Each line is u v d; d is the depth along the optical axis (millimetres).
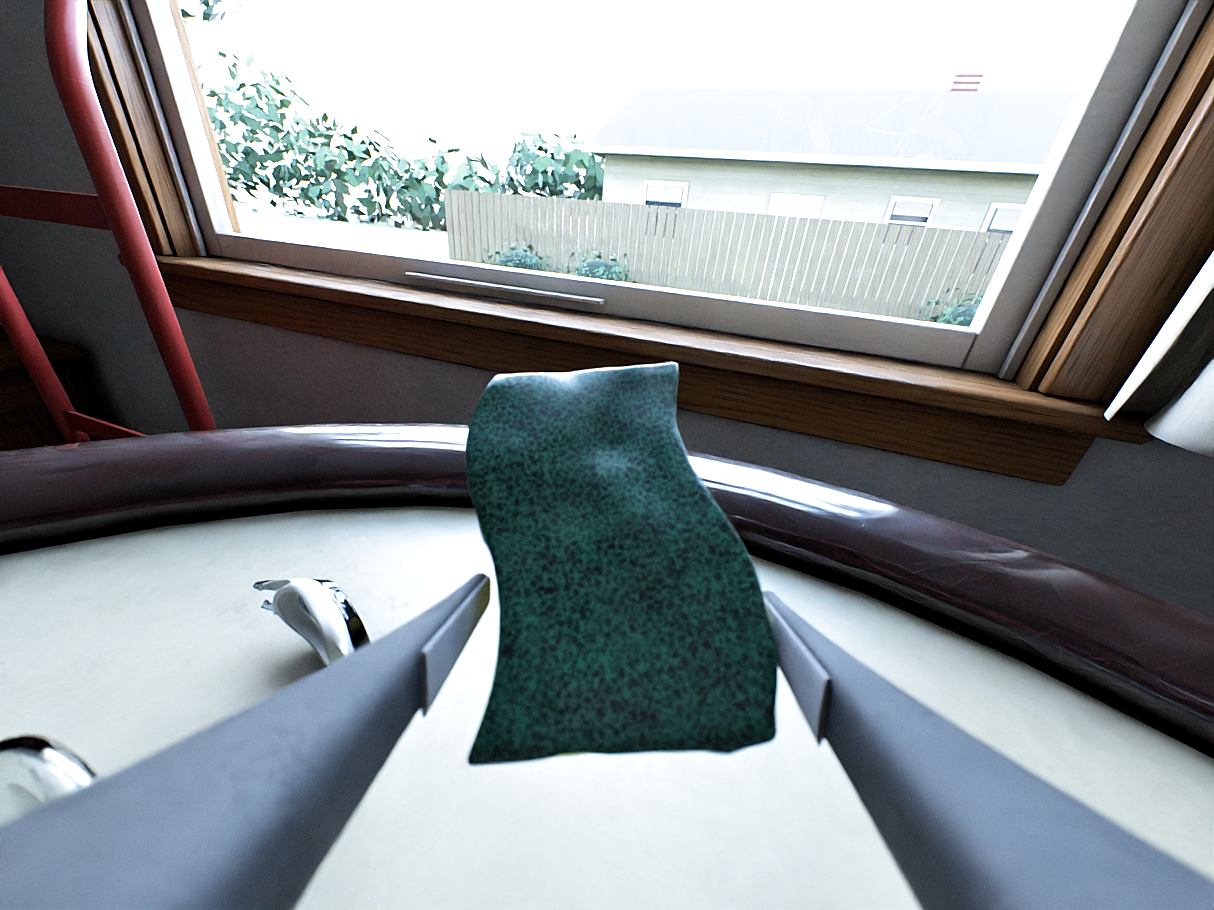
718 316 549
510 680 95
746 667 96
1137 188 356
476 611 108
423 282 673
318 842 54
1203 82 322
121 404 1048
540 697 93
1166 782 183
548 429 131
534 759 88
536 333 545
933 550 260
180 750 54
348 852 143
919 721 66
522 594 105
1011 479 474
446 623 91
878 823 62
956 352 481
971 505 499
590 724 90
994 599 239
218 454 286
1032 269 431
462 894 136
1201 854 161
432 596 240
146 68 671
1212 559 442
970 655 234
